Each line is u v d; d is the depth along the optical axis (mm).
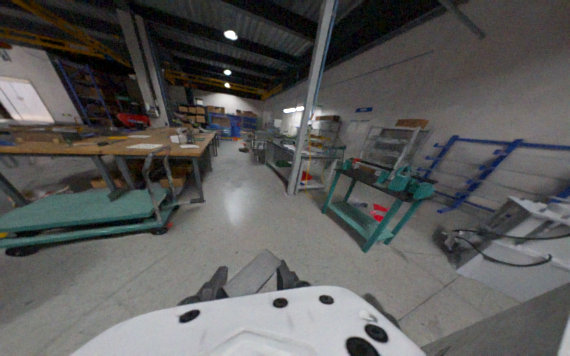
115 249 1108
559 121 1665
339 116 4660
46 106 7308
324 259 1217
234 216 1648
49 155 1146
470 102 2255
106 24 5514
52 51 6816
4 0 4621
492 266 1085
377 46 3527
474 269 1157
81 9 4929
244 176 2925
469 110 2269
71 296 809
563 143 1652
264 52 6087
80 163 2684
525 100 1844
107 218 1036
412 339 784
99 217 1021
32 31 6080
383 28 3374
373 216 1953
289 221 1665
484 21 2092
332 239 1456
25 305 754
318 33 1364
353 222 1507
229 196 2078
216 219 1565
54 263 965
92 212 1063
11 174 2034
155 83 5215
